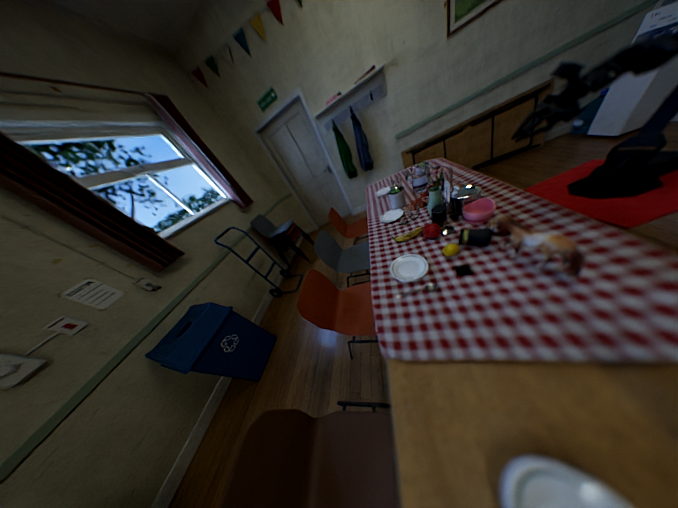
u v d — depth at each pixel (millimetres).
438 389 380
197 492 1008
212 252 1733
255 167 2700
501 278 487
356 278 1799
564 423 270
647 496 203
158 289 1237
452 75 1691
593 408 267
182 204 1610
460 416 333
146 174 1391
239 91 1999
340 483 510
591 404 270
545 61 1535
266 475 463
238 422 1226
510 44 1492
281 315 1949
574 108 385
